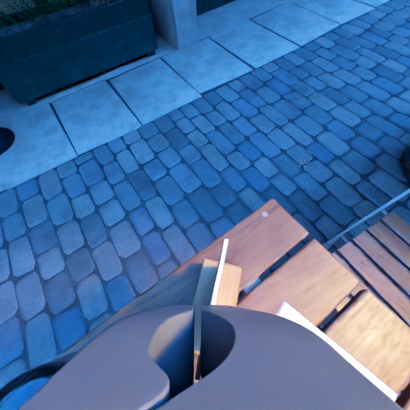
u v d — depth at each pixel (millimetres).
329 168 1145
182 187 1143
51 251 1012
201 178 1160
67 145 1342
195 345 181
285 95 1445
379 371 187
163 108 1451
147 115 1428
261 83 1518
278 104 1405
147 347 52
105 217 1082
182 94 1511
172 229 1029
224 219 1039
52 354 816
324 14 1912
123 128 1384
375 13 1855
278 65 1616
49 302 905
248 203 1069
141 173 1203
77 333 843
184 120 1386
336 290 219
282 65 1604
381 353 193
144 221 1057
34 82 1465
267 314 80
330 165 1148
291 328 63
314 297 217
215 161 1208
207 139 1299
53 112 1514
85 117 1458
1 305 914
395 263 457
